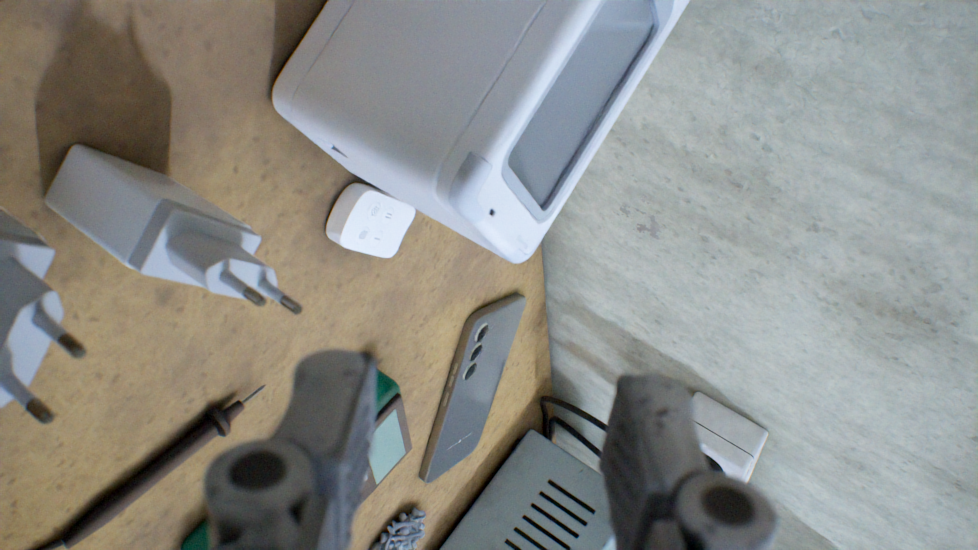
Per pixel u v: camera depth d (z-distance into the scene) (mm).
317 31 340
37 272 232
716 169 479
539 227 366
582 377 809
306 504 114
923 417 523
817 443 624
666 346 662
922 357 483
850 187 426
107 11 271
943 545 615
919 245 425
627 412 139
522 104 304
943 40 340
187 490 429
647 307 638
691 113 460
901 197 410
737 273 537
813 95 400
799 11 372
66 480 355
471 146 303
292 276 416
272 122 355
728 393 654
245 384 427
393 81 322
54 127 274
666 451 130
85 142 286
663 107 470
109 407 355
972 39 332
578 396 849
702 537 116
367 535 648
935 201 399
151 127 306
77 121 280
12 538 345
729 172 474
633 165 524
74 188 278
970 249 406
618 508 138
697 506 120
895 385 517
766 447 678
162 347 364
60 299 309
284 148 368
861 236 446
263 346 424
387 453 523
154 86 298
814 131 415
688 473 127
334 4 342
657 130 487
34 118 267
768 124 430
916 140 381
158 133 309
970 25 328
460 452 705
